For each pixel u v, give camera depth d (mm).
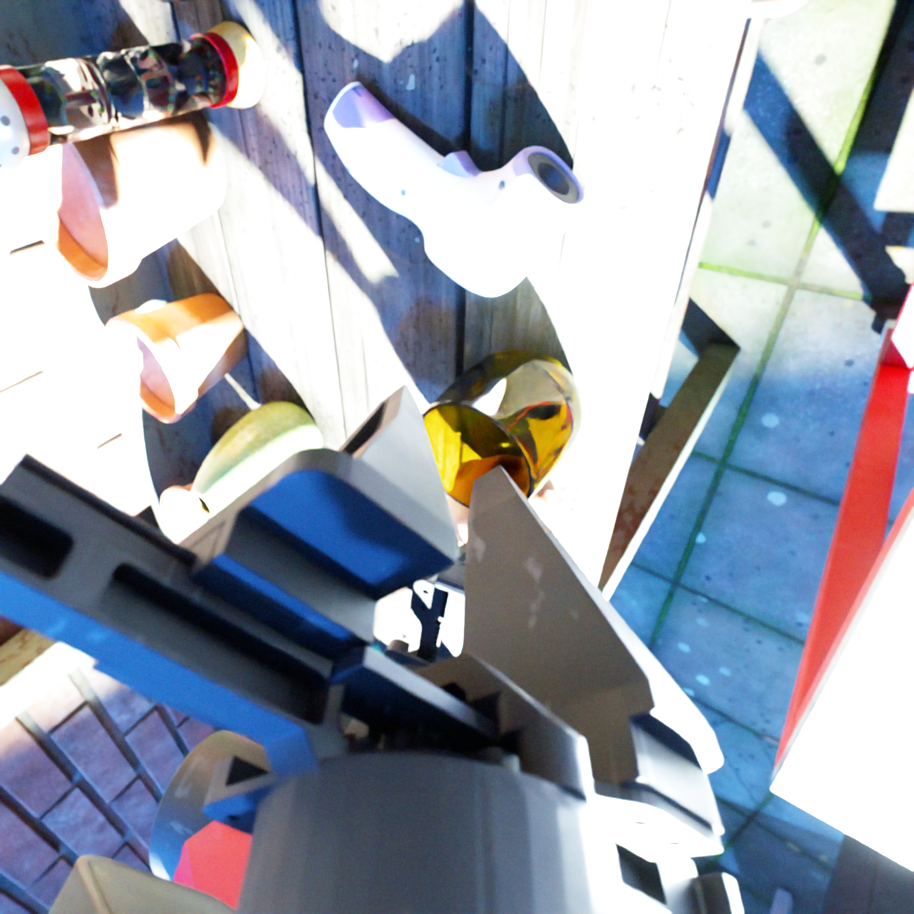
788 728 441
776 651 1367
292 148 417
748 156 923
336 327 487
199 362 533
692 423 918
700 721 120
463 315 405
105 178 384
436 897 68
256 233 491
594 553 431
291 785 86
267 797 91
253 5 375
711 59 243
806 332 996
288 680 94
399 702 91
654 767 110
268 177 448
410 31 318
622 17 255
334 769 83
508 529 160
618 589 1593
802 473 1121
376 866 72
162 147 423
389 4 318
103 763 921
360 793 79
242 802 96
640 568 1507
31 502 76
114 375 629
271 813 86
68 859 946
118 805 988
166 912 128
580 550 439
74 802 902
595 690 121
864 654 330
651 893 126
